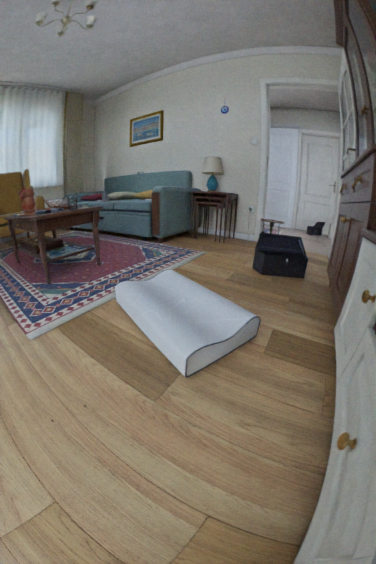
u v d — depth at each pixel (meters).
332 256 1.167
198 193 2.450
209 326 0.745
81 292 1.145
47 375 0.590
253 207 2.358
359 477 0.136
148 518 0.246
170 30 1.257
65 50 1.344
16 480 0.256
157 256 1.791
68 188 3.123
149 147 2.882
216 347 0.662
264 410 0.499
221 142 2.280
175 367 0.672
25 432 0.386
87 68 1.892
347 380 0.376
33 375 0.579
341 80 0.978
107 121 3.147
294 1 0.483
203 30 1.234
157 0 0.758
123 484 0.316
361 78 0.471
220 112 2.118
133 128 2.897
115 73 2.171
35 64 1.424
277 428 0.439
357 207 0.650
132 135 2.958
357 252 0.602
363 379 0.296
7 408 0.437
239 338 0.734
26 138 2.311
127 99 2.749
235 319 0.751
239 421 0.475
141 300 0.872
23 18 0.542
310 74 1.312
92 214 1.387
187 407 0.526
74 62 1.664
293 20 0.753
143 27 1.181
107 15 0.899
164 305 0.848
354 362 0.369
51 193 3.168
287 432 0.422
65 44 1.225
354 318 0.470
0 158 2.144
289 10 0.629
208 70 1.918
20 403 0.467
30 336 0.753
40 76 1.754
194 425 0.472
